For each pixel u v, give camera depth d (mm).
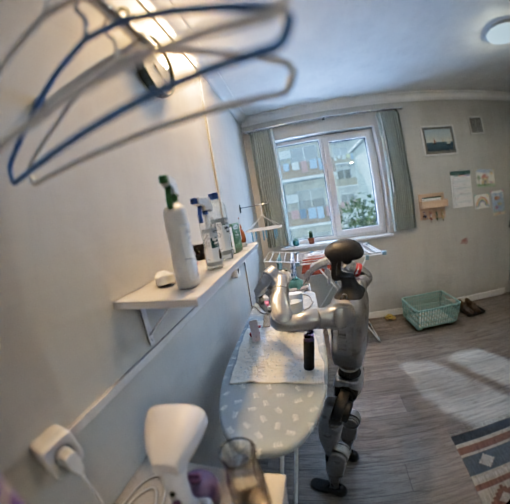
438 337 1841
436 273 2314
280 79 1753
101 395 438
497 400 930
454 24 857
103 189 547
